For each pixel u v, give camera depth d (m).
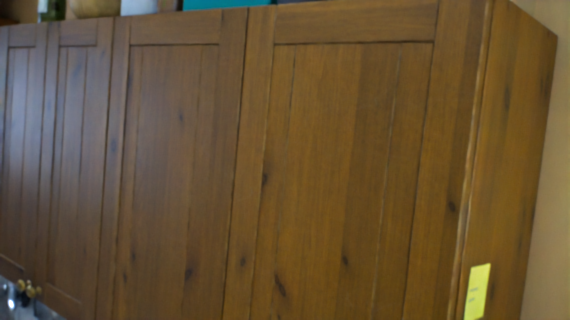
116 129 1.108
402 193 0.685
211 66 0.921
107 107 1.131
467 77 0.628
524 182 0.820
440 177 0.650
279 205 0.822
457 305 0.660
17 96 1.418
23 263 1.401
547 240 0.890
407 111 0.680
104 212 1.139
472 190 0.648
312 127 0.779
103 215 1.142
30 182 1.365
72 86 1.228
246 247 0.866
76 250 1.221
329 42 0.757
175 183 0.987
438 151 0.651
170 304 0.998
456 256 0.639
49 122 1.296
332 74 0.756
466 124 0.629
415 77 0.673
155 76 1.024
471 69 0.625
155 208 1.027
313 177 0.779
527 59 0.753
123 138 1.094
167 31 0.996
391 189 0.696
